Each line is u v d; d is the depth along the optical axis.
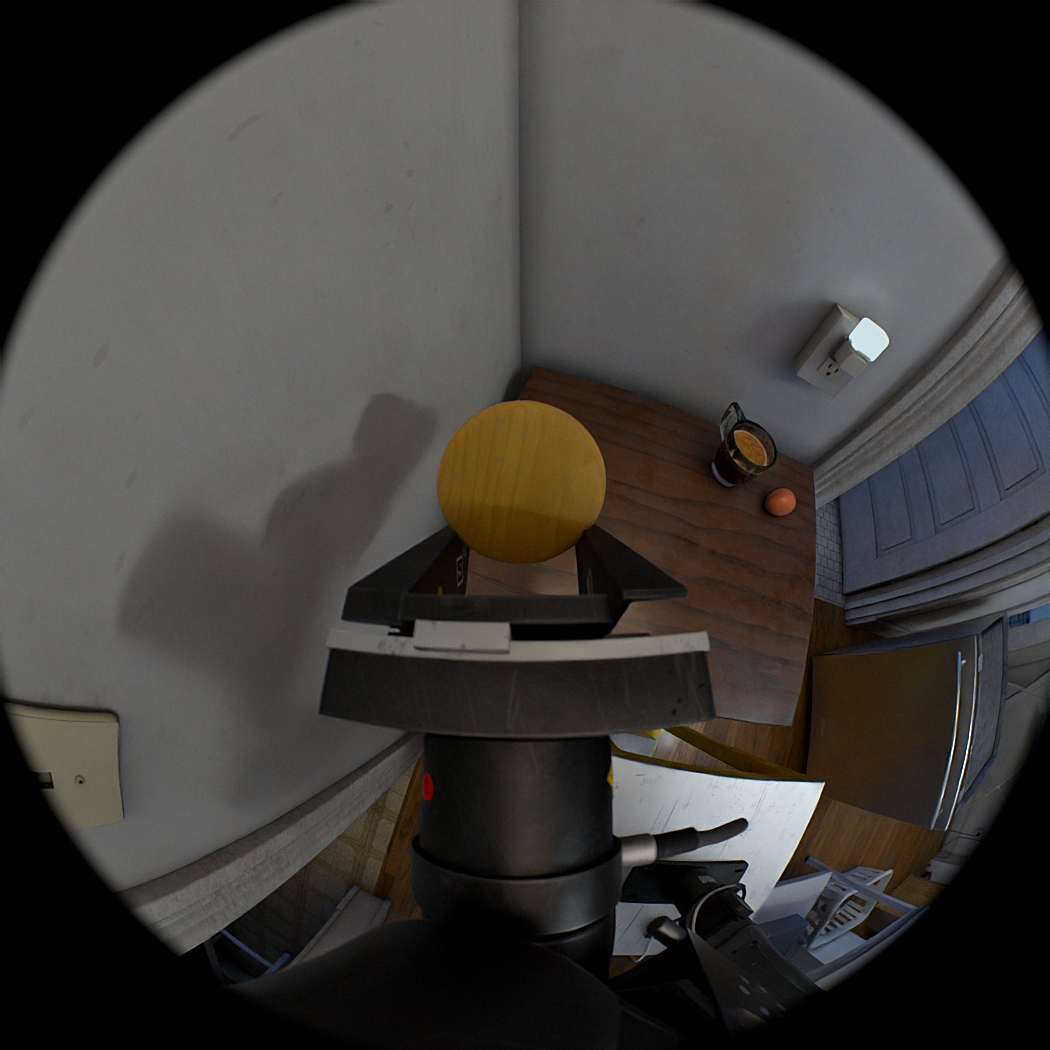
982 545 0.419
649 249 0.309
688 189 0.217
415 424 0.304
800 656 0.384
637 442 0.496
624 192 0.249
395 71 0.059
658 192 0.235
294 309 0.126
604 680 0.073
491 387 0.476
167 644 0.098
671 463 0.485
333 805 0.266
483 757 0.067
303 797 0.232
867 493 1.125
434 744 0.075
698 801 0.302
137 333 0.053
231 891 0.085
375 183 0.120
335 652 0.076
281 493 0.168
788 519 0.457
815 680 0.986
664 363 0.471
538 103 0.163
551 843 0.055
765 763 0.417
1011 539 0.284
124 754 0.056
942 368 0.182
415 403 0.289
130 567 0.076
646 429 0.505
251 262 0.087
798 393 0.397
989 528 0.387
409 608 0.079
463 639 0.074
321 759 0.267
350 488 0.237
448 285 0.256
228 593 0.140
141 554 0.081
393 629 0.398
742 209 0.210
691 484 0.474
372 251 0.154
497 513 0.148
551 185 0.264
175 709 0.099
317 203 0.098
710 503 0.464
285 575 0.188
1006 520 0.304
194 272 0.063
